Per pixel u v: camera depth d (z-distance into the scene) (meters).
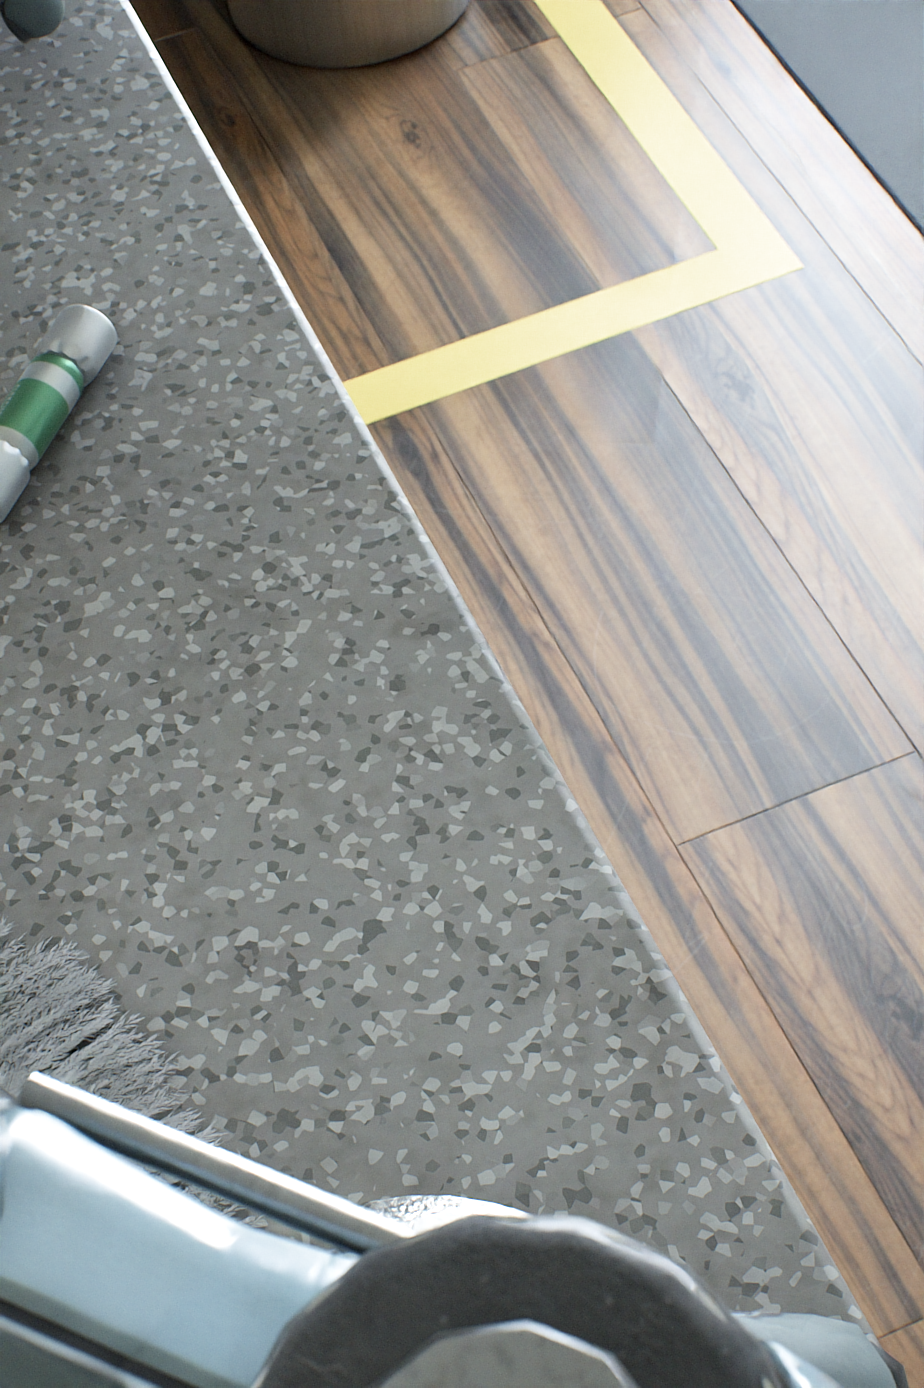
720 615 1.651
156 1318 0.110
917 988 1.466
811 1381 0.106
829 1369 0.159
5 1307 0.108
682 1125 0.421
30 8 0.599
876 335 1.793
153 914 0.457
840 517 1.692
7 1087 0.434
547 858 0.457
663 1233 0.410
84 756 0.481
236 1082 0.434
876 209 1.873
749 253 1.857
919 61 1.964
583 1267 0.103
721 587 1.665
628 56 2.008
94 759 0.480
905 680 1.604
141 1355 0.107
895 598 1.645
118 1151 0.120
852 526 1.687
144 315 0.555
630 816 1.560
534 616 1.665
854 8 2.011
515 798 0.465
